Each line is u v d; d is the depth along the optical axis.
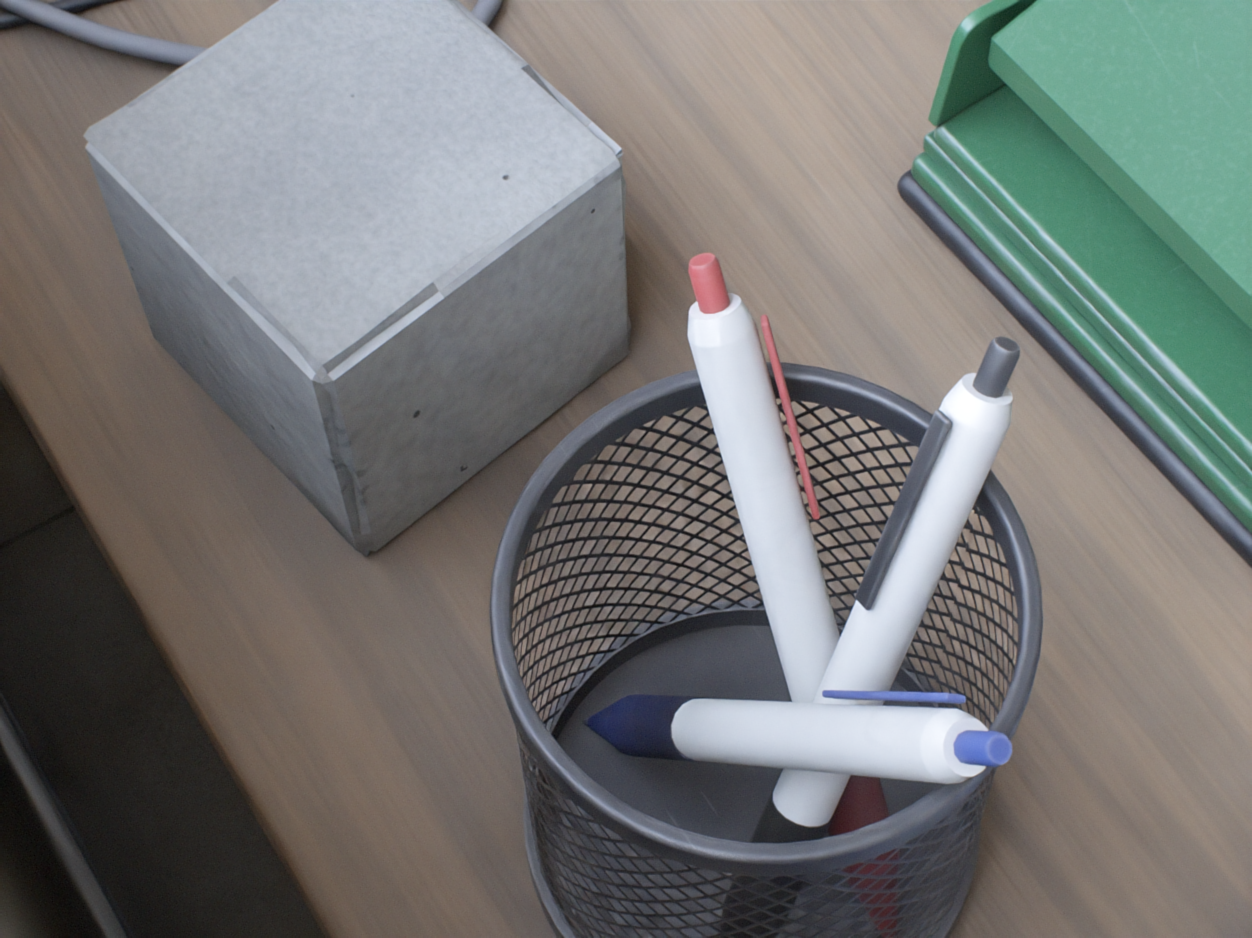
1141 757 0.459
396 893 0.449
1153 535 0.480
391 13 0.455
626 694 0.463
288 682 0.469
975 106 0.498
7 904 0.504
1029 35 0.472
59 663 1.292
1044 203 0.487
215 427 0.495
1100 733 0.461
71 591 1.311
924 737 0.341
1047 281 0.492
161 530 0.484
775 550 0.388
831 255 0.512
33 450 1.352
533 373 0.474
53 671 1.290
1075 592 0.475
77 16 0.535
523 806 0.456
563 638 0.472
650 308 0.507
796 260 0.511
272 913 1.226
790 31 0.539
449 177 0.437
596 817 0.356
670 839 0.350
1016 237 0.492
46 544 1.325
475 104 0.445
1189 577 0.476
